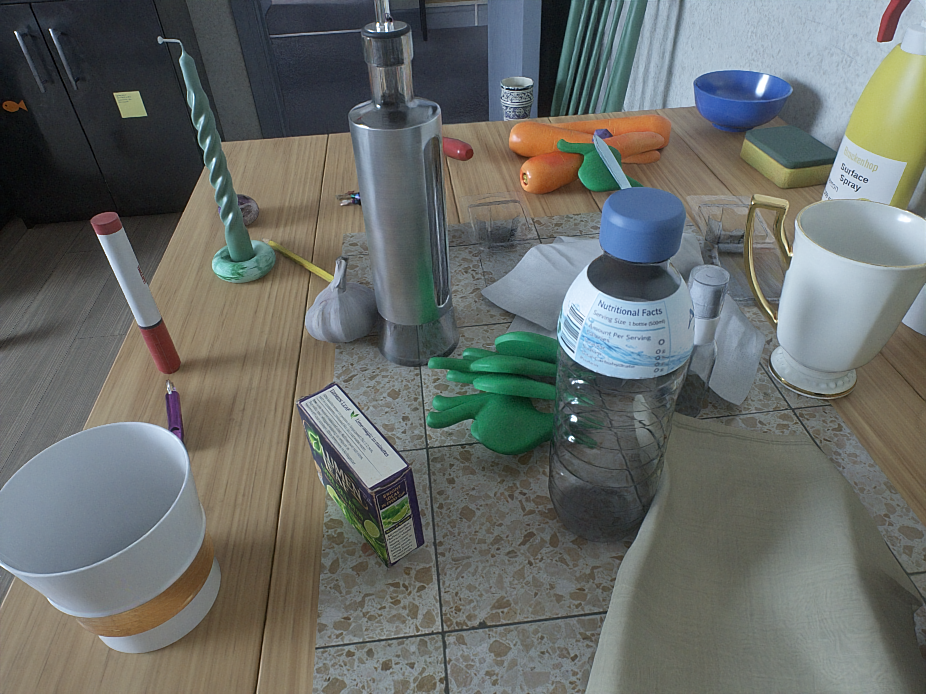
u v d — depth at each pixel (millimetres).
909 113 542
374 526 352
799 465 410
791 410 457
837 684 301
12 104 1965
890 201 584
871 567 324
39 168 2098
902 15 673
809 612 322
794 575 338
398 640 341
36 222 2265
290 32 4106
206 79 2277
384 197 416
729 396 463
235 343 542
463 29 4014
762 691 308
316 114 2990
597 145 698
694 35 1144
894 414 455
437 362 468
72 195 2167
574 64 1510
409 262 446
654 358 279
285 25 4243
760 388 475
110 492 359
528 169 702
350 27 4147
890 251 439
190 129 2071
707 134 837
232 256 608
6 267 2058
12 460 1435
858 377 485
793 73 869
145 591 308
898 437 439
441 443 445
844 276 394
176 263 642
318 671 331
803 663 313
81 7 1824
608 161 690
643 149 743
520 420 426
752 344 497
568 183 725
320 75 3431
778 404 462
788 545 360
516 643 338
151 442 346
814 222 442
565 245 585
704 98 814
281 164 812
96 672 337
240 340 545
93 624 320
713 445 431
